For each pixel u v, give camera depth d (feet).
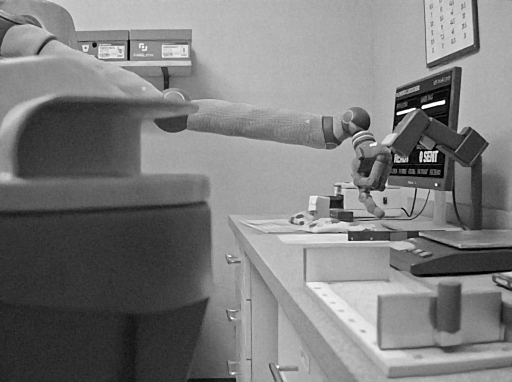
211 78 10.035
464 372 1.839
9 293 1.321
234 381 10.218
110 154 1.698
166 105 1.616
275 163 10.172
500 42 5.835
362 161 5.581
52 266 1.379
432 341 1.978
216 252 10.135
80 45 8.720
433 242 3.970
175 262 1.576
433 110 5.727
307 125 5.924
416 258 3.609
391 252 3.958
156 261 1.533
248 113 5.891
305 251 3.187
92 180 1.444
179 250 1.587
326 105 10.215
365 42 10.239
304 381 3.205
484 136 6.286
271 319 6.835
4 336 1.465
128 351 1.718
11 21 5.926
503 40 5.770
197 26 9.985
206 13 9.991
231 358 10.214
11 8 6.384
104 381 1.643
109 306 1.462
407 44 8.560
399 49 8.909
